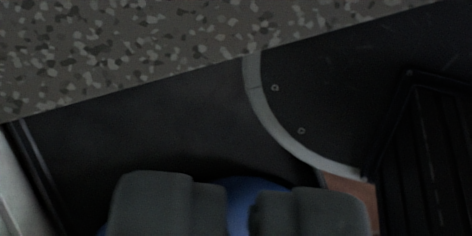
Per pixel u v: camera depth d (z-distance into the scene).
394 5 0.319
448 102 1.034
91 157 1.446
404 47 1.049
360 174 1.114
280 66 1.074
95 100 1.404
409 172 0.986
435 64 1.053
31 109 0.351
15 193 1.415
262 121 1.108
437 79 1.052
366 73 1.066
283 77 1.080
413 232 0.926
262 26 0.328
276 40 0.329
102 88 0.344
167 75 0.340
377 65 1.061
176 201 0.107
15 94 0.349
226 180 1.401
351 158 1.113
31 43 0.340
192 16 0.329
